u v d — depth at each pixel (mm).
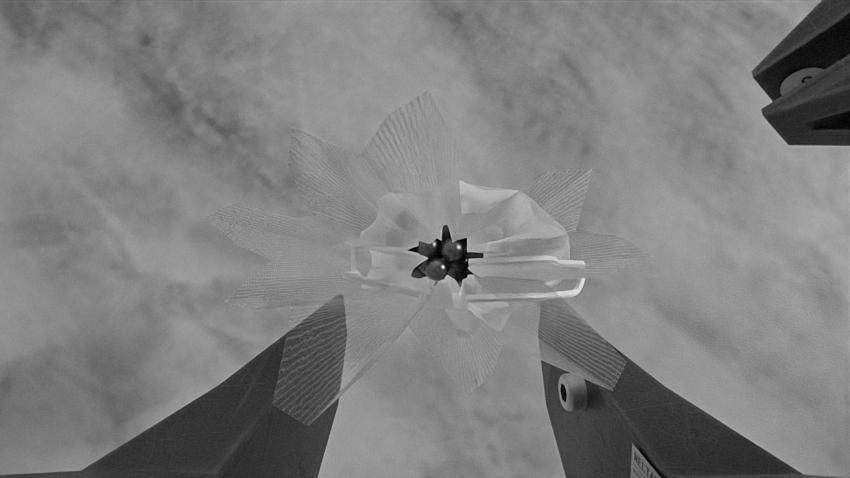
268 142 227
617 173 221
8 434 199
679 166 222
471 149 225
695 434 78
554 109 229
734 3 240
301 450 99
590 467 95
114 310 210
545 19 239
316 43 238
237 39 239
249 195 221
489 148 225
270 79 234
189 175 223
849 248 212
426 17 240
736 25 238
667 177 221
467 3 242
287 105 231
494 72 233
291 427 93
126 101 232
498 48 236
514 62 234
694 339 205
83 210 220
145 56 238
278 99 231
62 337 208
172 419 81
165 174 224
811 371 201
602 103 229
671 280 210
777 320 206
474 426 198
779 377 201
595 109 228
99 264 215
